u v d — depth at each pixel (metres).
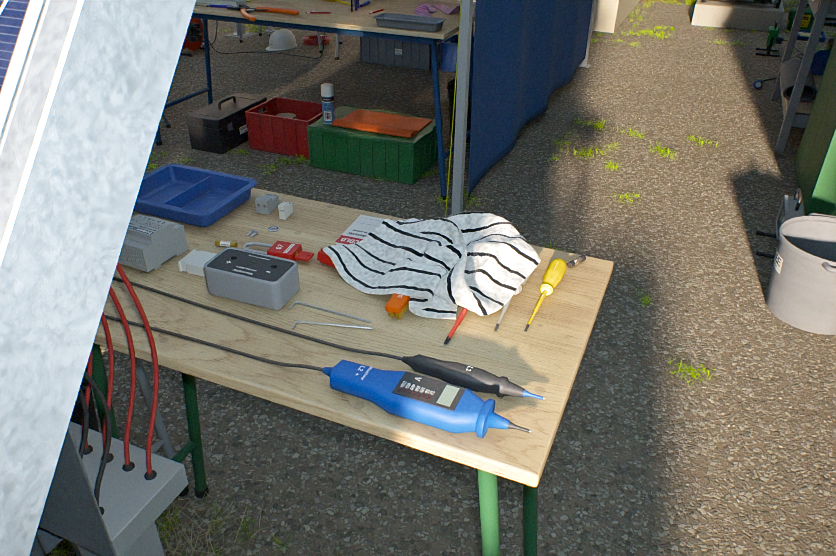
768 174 3.569
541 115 4.352
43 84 0.176
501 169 3.595
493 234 1.096
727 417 2.014
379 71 5.204
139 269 1.072
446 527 1.676
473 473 1.823
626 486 1.790
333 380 0.824
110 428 0.846
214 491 1.765
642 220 3.104
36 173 0.175
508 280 1.019
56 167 0.181
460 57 2.687
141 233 1.061
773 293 2.454
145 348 0.910
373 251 1.130
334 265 1.089
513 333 0.945
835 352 2.284
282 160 3.629
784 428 1.977
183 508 1.718
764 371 2.197
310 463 1.848
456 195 3.004
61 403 0.200
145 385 1.575
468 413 0.765
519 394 0.819
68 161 0.184
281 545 1.628
